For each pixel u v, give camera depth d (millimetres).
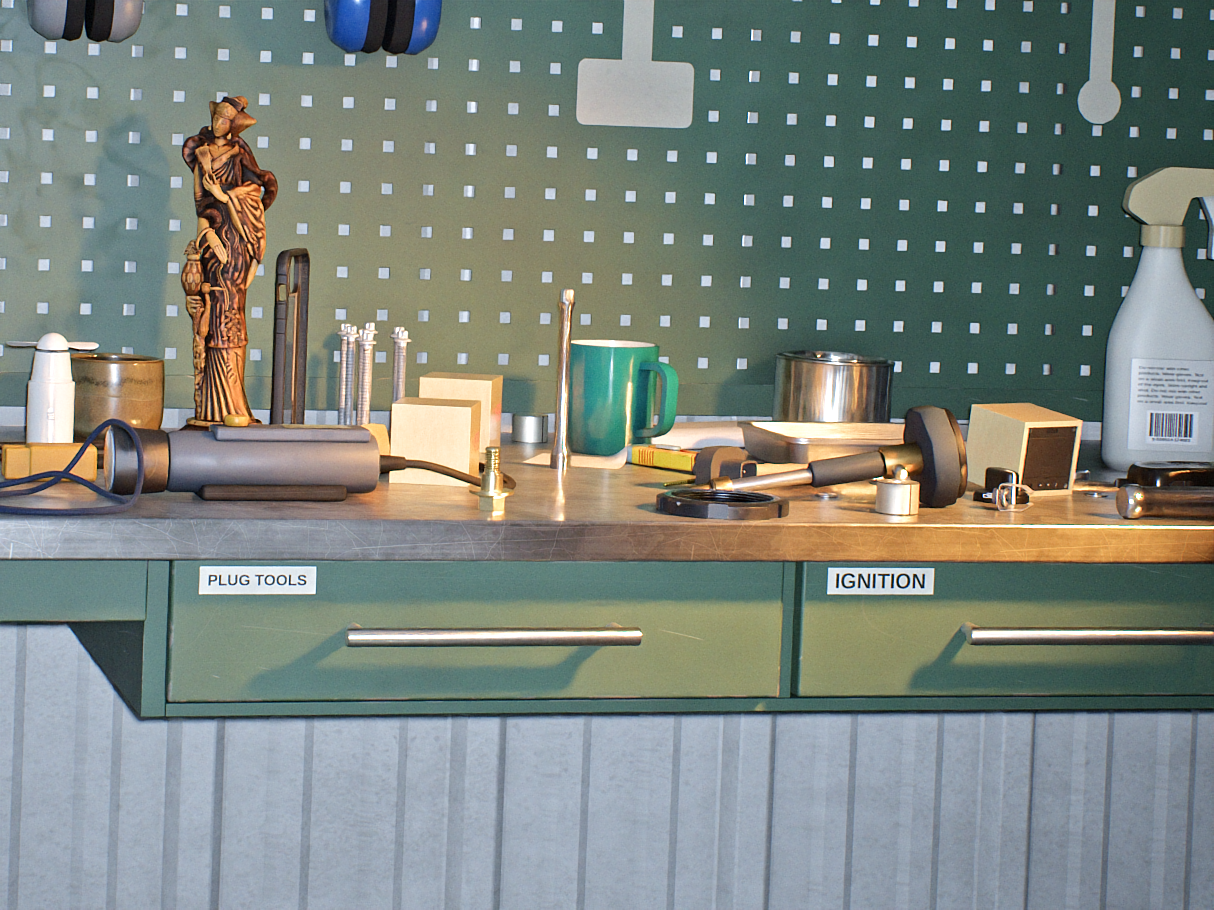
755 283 3048
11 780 2952
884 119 3068
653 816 3104
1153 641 2519
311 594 2393
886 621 2505
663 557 2421
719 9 3021
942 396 3101
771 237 3049
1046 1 3100
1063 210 3118
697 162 3026
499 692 2434
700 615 2468
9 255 2877
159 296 2912
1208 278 3160
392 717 3035
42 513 2318
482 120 2973
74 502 2399
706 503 2447
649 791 3102
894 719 3165
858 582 2497
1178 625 2565
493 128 2976
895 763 3169
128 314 2951
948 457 2542
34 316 2886
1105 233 3131
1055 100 3109
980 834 3193
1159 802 3237
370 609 2405
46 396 2563
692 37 3017
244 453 2439
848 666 2500
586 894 3101
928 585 2511
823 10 3046
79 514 2325
